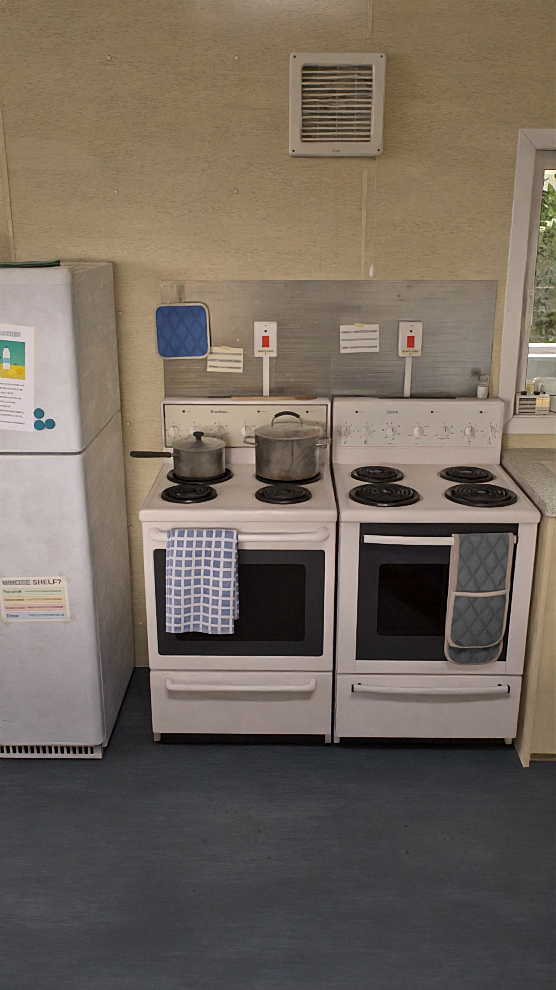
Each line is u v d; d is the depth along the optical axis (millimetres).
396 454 3068
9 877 2358
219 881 2343
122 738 2987
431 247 2956
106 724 2870
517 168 2855
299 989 2015
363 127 2808
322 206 2920
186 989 2015
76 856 2435
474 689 2733
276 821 2576
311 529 2631
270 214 2931
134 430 3173
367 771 2808
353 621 2709
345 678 2772
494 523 2602
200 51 2780
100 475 2762
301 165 2881
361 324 3032
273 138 2857
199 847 2470
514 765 2837
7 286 2354
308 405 3016
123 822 2572
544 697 2757
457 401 3010
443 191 2899
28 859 2424
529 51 2764
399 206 2916
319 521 2588
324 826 2554
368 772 2802
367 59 2737
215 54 2782
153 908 2252
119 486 3076
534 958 2098
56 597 2640
